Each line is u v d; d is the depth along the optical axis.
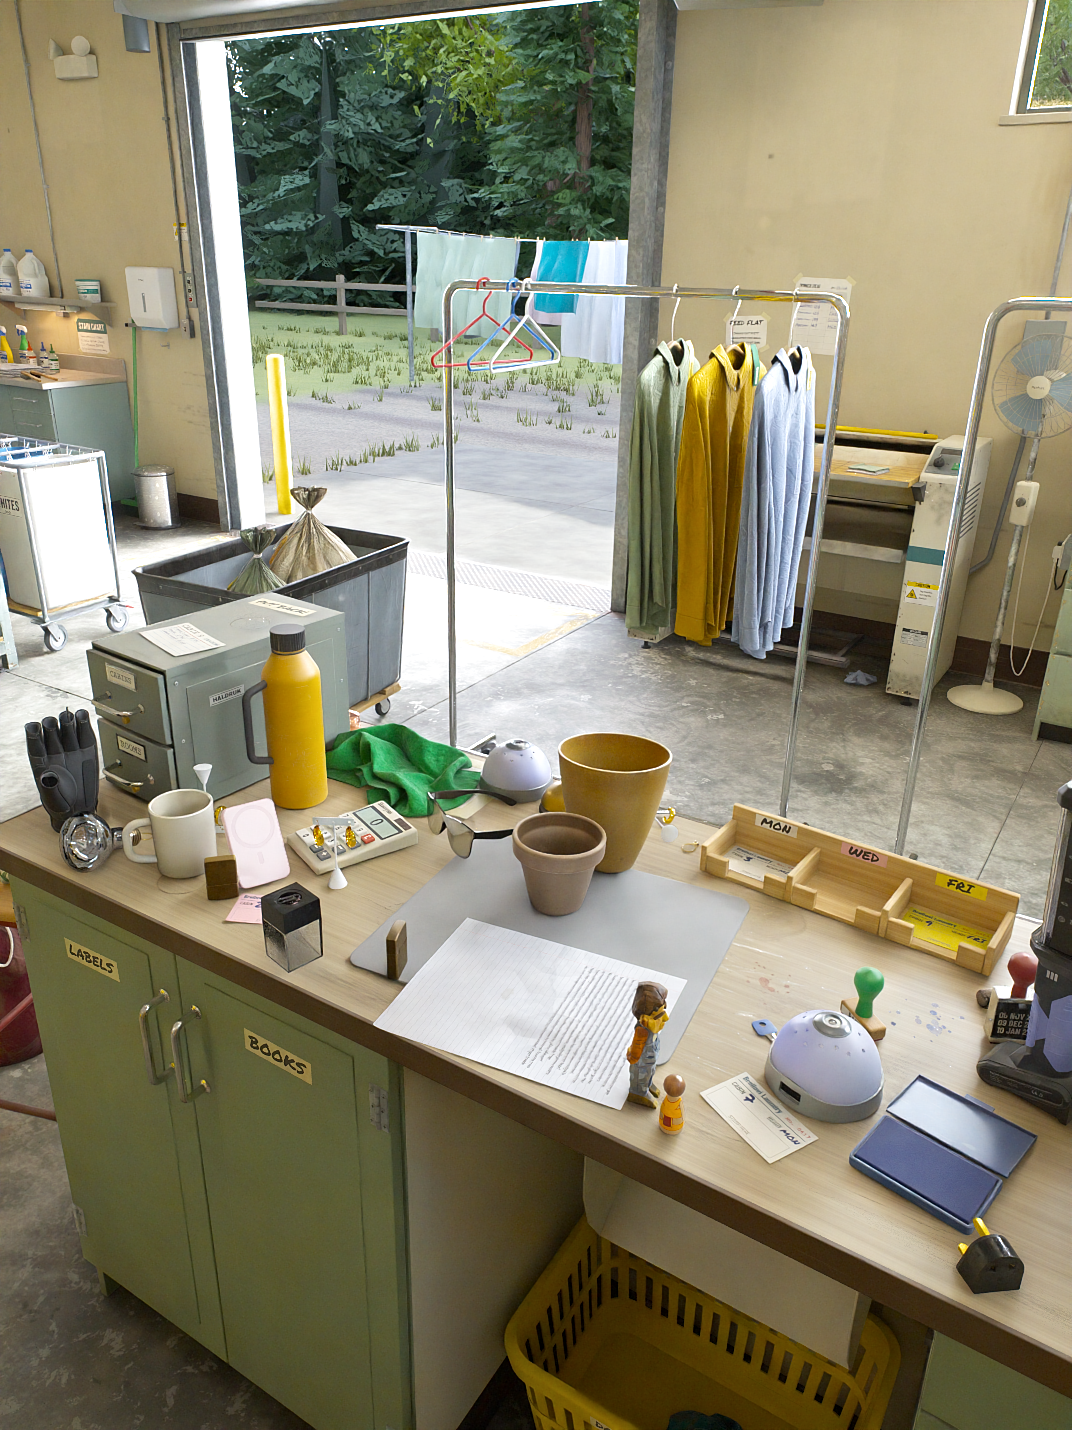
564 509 7.584
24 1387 1.712
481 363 3.012
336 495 7.877
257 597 1.754
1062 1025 0.990
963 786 3.696
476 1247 1.480
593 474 8.799
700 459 2.566
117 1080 1.532
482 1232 1.486
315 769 1.546
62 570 4.652
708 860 1.411
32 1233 1.972
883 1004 1.177
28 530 4.465
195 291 6.349
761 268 4.612
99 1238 1.740
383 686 4.028
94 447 6.892
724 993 1.189
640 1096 1.028
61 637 4.766
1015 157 3.998
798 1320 1.477
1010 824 3.453
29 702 4.230
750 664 4.763
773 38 4.304
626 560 5.312
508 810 1.569
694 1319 1.820
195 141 6.041
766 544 2.588
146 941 1.372
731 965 1.236
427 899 1.344
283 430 7.074
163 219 6.370
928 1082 1.062
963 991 1.201
